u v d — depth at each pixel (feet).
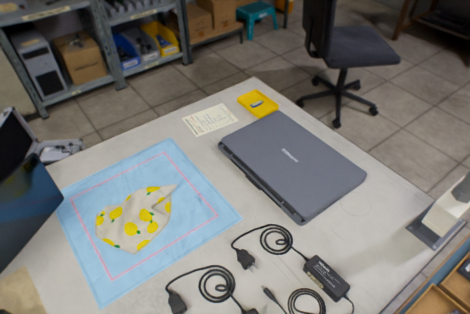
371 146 6.629
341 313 2.046
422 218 2.511
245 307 2.075
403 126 7.052
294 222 2.508
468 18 9.598
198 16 8.424
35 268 2.252
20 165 2.170
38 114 7.256
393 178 2.808
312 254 2.325
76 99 7.784
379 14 11.088
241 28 9.258
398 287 2.156
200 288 2.144
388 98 7.752
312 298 2.113
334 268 2.252
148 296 2.124
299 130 3.088
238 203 2.632
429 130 6.962
